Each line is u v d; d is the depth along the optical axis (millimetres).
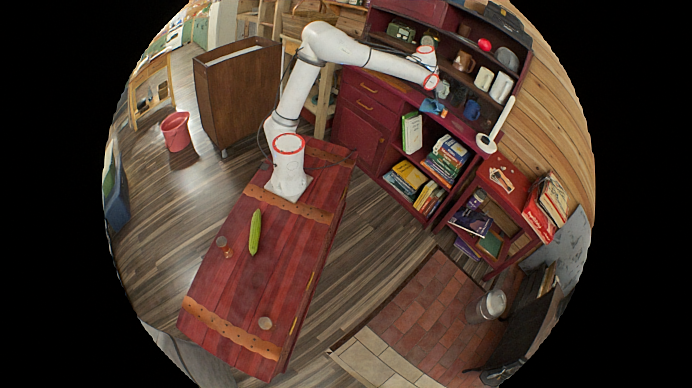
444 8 835
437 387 878
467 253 1511
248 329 608
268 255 788
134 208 1212
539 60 750
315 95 1937
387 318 1174
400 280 1346
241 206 887
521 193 1094
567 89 642
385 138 1481
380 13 1219
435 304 1257
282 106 828
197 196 1440
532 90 925
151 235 1151
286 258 795
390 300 1247
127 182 1286
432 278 1370
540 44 639
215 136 1526
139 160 1496
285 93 800
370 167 1719
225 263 730
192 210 1364
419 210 1610
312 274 806
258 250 791
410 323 1167
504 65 797
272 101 1711
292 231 865
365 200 1681
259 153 1790
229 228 817
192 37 3733
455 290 1329
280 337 615
